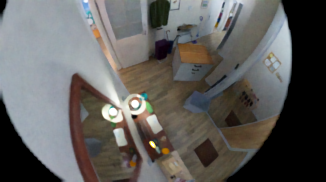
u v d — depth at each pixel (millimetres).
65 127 114
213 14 2678
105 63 816
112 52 1934
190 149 932
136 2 1348
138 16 1557
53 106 114
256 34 577
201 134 1101
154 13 1656
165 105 1669
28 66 77
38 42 116
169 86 1980
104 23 1374
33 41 99
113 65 2561
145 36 1948
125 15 1436
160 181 274
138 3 1374
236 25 1625
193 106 1245
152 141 685
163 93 1869
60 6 228
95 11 1192
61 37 229
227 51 2218
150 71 2333
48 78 132
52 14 179
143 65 2497
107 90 572
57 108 123
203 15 2479
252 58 553
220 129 1014
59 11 223
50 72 145
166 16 1840
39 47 119
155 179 260
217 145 805
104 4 1153
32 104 60
